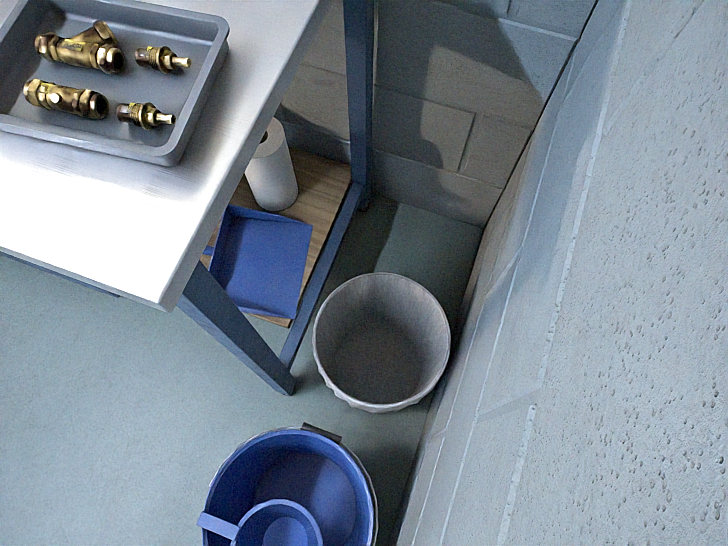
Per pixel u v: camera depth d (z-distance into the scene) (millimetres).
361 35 843
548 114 843
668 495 171
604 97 469
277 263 1199
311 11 526
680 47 309
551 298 415
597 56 574
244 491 1089
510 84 908
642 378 216
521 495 322
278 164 1087
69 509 1163
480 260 1196
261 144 1049
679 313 204
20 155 466
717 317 177
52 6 517
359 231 1408
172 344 1298
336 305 1052
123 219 441
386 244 1393
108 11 503
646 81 355
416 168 1251
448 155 1158
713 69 250
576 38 784
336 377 1260
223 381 1264
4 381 1269
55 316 1328
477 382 644
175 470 1190
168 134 469
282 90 516
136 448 1209
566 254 415
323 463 1188
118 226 439
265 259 1203
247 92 489
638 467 196
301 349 1291
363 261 1376
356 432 1217
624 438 214
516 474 354
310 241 1223
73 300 1344
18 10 490
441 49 891
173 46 507
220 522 901
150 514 1157
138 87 489
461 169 1196
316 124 1232
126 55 503
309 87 1114
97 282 424
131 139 467
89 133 438
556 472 277
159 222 440
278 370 1018
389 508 1157
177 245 432
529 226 648
